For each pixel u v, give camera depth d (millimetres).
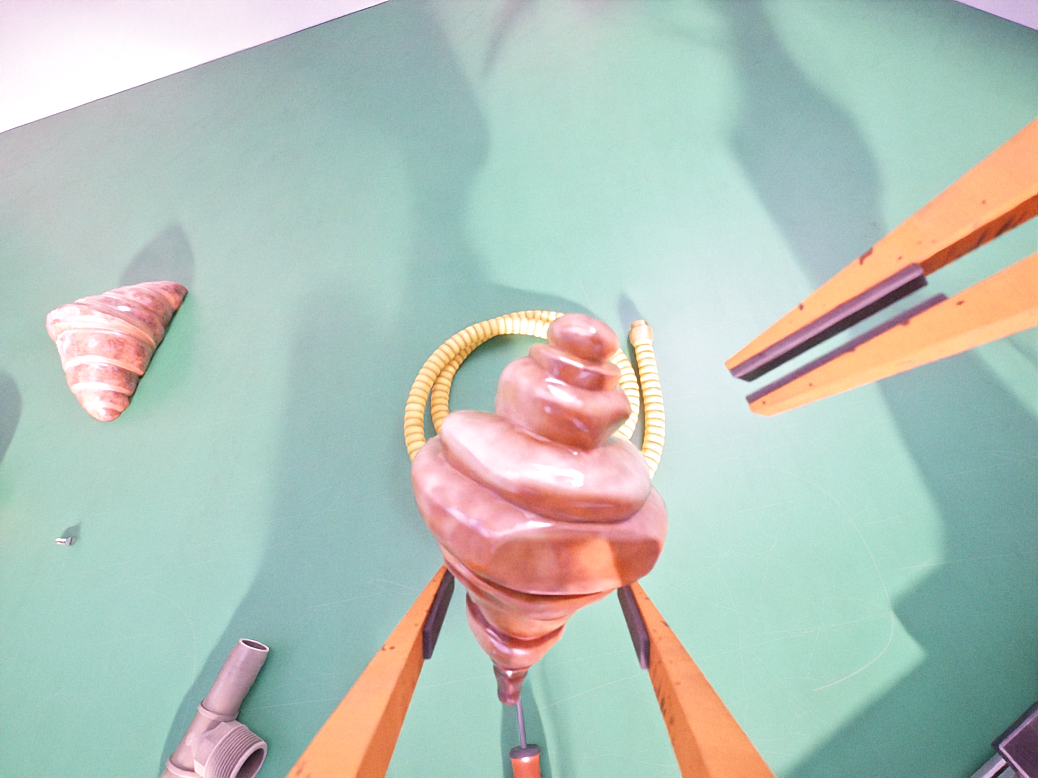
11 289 477
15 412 399
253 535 328
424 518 106
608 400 107
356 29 705
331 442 360
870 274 72
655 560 107
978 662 259
